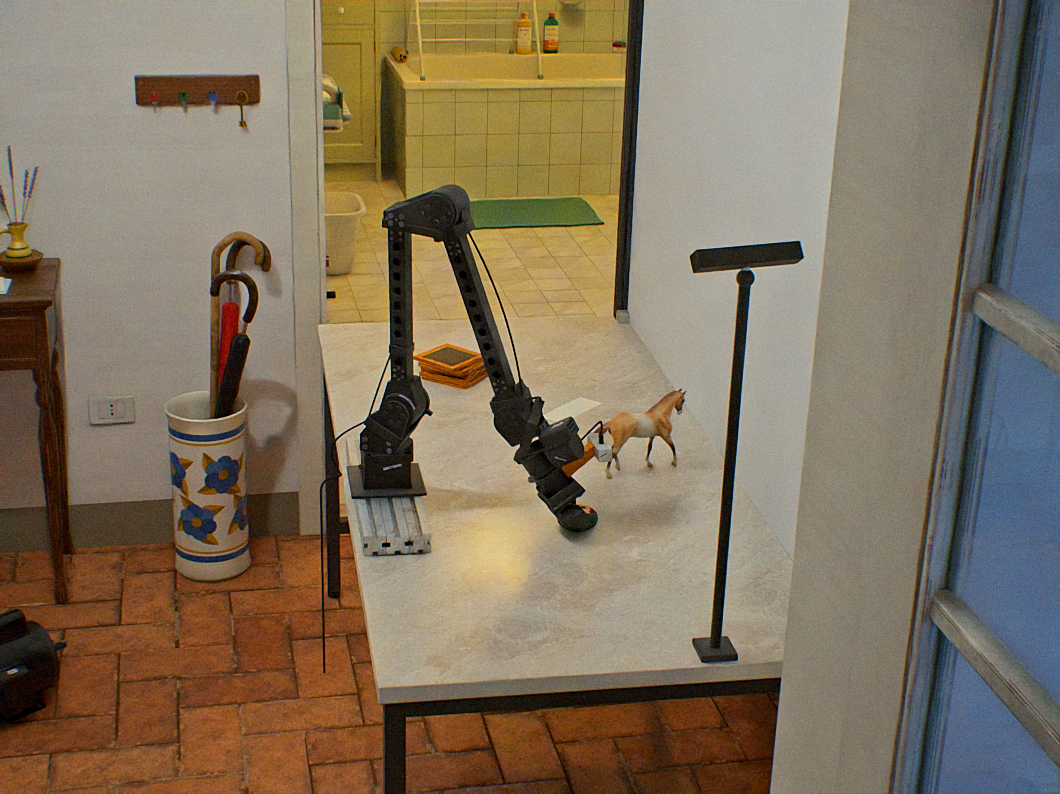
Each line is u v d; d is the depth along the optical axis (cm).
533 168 800.6
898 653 148.6
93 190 417.8
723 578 260.8
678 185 363.3
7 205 415.1
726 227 328.9
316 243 432.4
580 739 374.3
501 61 842.9
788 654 183.9
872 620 154.0
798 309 288.4
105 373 436.5
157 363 438.2
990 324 130.4
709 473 331.2
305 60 414.1
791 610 182.2
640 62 392.0
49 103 407.8
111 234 422.9
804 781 181.0
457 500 316.6
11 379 432.2
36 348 397.4
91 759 362.2
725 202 328.9
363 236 735.6
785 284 294.8
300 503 459.6
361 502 305.3
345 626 418.0
